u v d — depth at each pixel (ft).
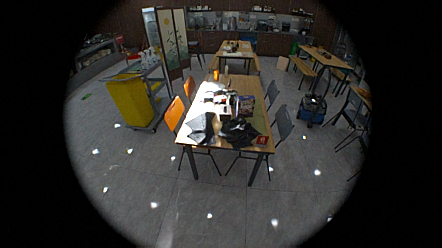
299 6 13.776
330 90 10.215
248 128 3.611
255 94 5.002
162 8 7.549
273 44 15.457
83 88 11.182
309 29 14.423
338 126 7.031
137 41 19.166
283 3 13.944
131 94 5.111
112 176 4.975
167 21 8.227
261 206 4.244
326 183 4.663
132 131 6.938
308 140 6.353
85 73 12.000
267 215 4.017
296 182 4.810
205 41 16.358
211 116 4.041
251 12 15.160
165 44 8.852
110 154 5.788
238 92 5.124
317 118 6.853
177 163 5.537
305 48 11.025
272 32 14.563
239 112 3.864
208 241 3.503
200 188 4.758
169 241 3.454
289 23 14.390
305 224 3.672
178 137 3.435
